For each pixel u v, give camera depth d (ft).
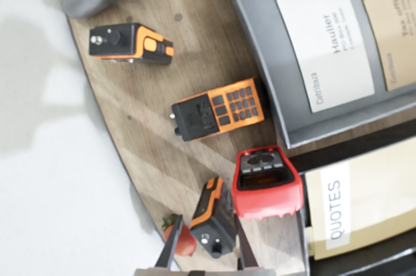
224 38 0.920
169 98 1.062
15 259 0.511
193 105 0.910
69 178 0.880
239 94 0.873
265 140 1.030
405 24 0.669
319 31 0.798
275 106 0.797
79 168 0.958
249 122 0.901
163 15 0.936
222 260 1.338
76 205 0.869
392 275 2.539
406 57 0.719
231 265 1.339
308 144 0.990
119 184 1.219
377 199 0.950
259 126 1.015
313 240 1.112
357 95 0.843
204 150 1.111
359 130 0.910
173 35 0.959
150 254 1.262
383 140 0.775
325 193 1.006
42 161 0.762
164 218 1.311
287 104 0.943
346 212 1.012
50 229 0.697
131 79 1.070
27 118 0.734
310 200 1.035
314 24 0.794
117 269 0.954
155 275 0.435
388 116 0.850
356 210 0.996
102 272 0.857
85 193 0.946
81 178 0.951
